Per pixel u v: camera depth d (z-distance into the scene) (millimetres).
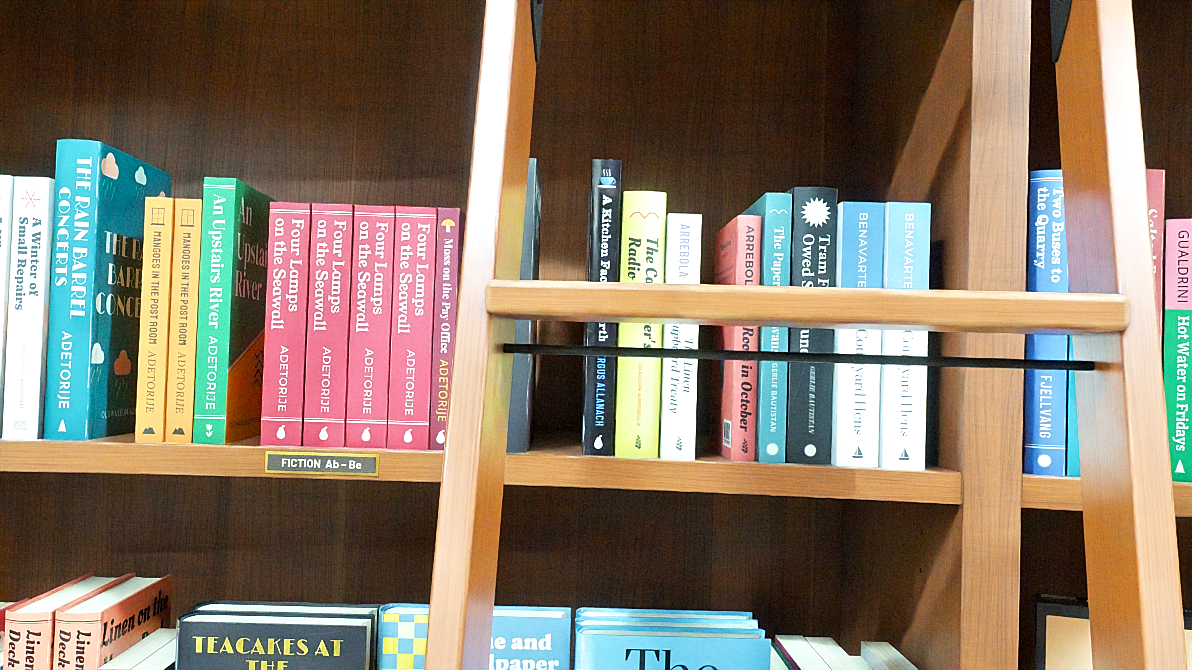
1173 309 810
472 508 588
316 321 870
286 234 872
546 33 1168
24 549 1138
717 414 943
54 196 870
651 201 870
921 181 936
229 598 1142
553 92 1166
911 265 847
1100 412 604
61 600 909
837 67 1174
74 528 1140
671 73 1170
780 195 859
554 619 889
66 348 858
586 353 649
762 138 1170
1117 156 604
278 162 1156
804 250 858
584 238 1162
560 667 888
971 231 820
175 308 868
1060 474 822
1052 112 1132
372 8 1164
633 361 866
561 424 1156
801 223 860
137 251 949
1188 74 1087
